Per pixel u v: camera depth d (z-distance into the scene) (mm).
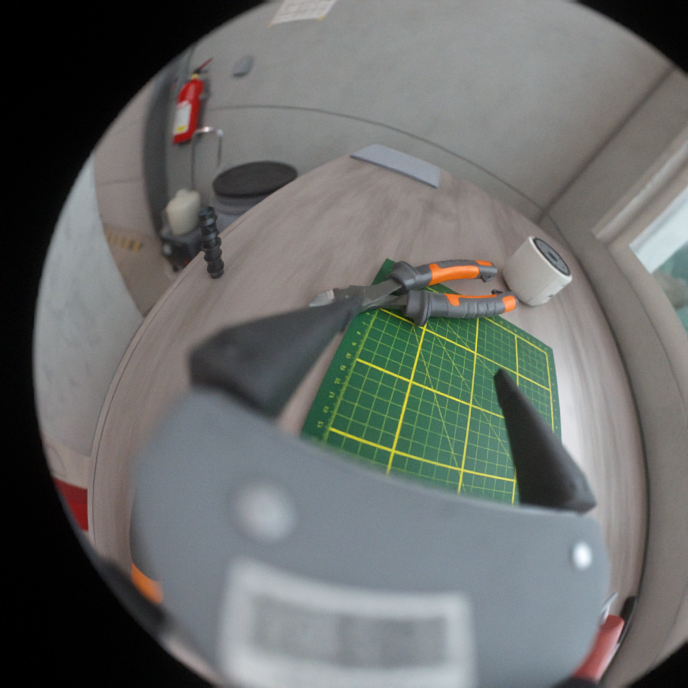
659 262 526
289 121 584
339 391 143
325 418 132
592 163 584
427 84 480
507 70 370
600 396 289
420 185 370
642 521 217
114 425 56
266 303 150
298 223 201
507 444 177
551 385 237
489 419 181
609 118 388
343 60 362
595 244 561
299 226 199
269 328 50
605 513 190
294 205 212
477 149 698
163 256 834
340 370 150
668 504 200
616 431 272
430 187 384
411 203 313
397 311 194
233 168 574
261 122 552
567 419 229
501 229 414
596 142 511
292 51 254
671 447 245
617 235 523
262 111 501
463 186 479
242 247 160
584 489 58
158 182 559
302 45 239
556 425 212
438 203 353
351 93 511
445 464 149
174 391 94
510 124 576
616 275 473
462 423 169
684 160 198
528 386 219
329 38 240
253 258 161
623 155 420
